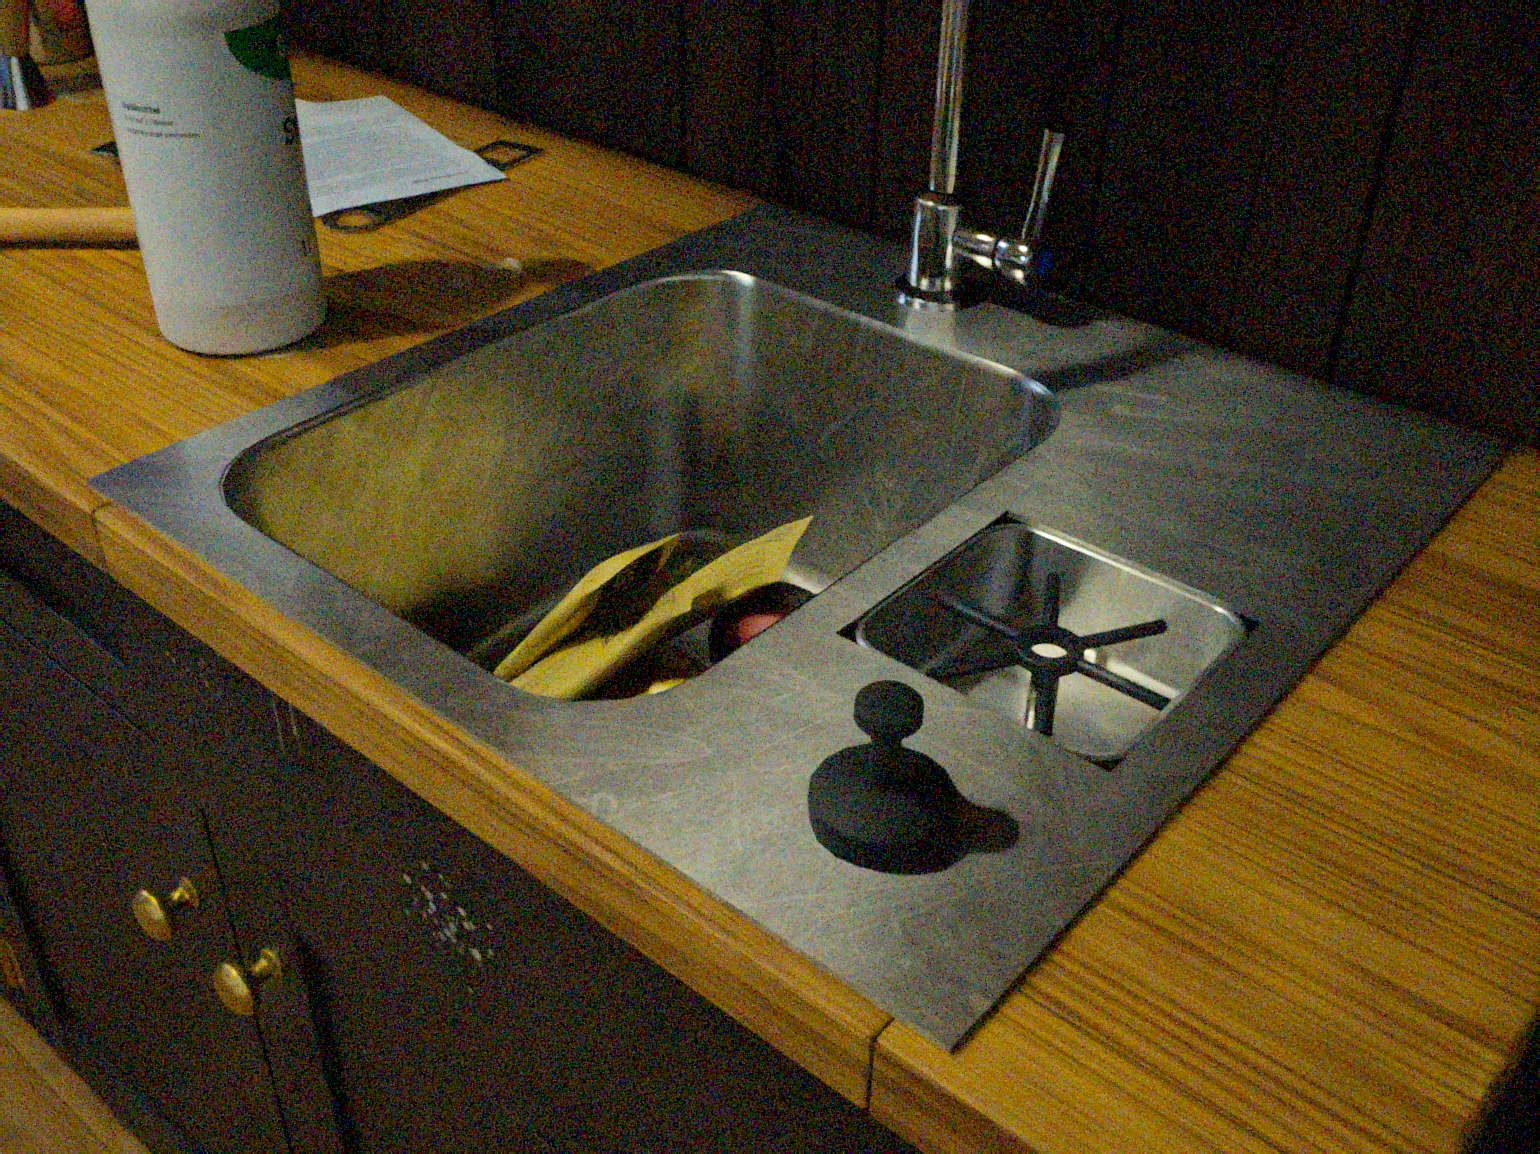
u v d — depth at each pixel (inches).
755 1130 21.83
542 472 33.41
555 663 29.80
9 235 34.50
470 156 40.14
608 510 35.66
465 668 22.12
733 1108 21.99
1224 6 29.62
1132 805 19.97
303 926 32.11
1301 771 20.77
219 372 29.95
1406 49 27.92
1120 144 32.32
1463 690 22.30
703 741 20.88
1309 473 27.21
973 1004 17.21
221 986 33.42
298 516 28.66
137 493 25.95
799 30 36.60
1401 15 27.58
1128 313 33.93
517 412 32.11
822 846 19.25
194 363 30.25
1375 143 28.84
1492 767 20.90
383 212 36.84
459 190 38.34
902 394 32.33
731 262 34.63
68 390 29.22
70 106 43.37
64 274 33.71
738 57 38.20
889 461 33.41
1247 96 30.08
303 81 45.71
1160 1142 15.91
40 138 41.09
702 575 31.68
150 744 33.58
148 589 25.47
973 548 25.20
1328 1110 16.27
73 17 46.36
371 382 29.46
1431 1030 17.17
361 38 47.95
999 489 26.56
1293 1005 17.43
